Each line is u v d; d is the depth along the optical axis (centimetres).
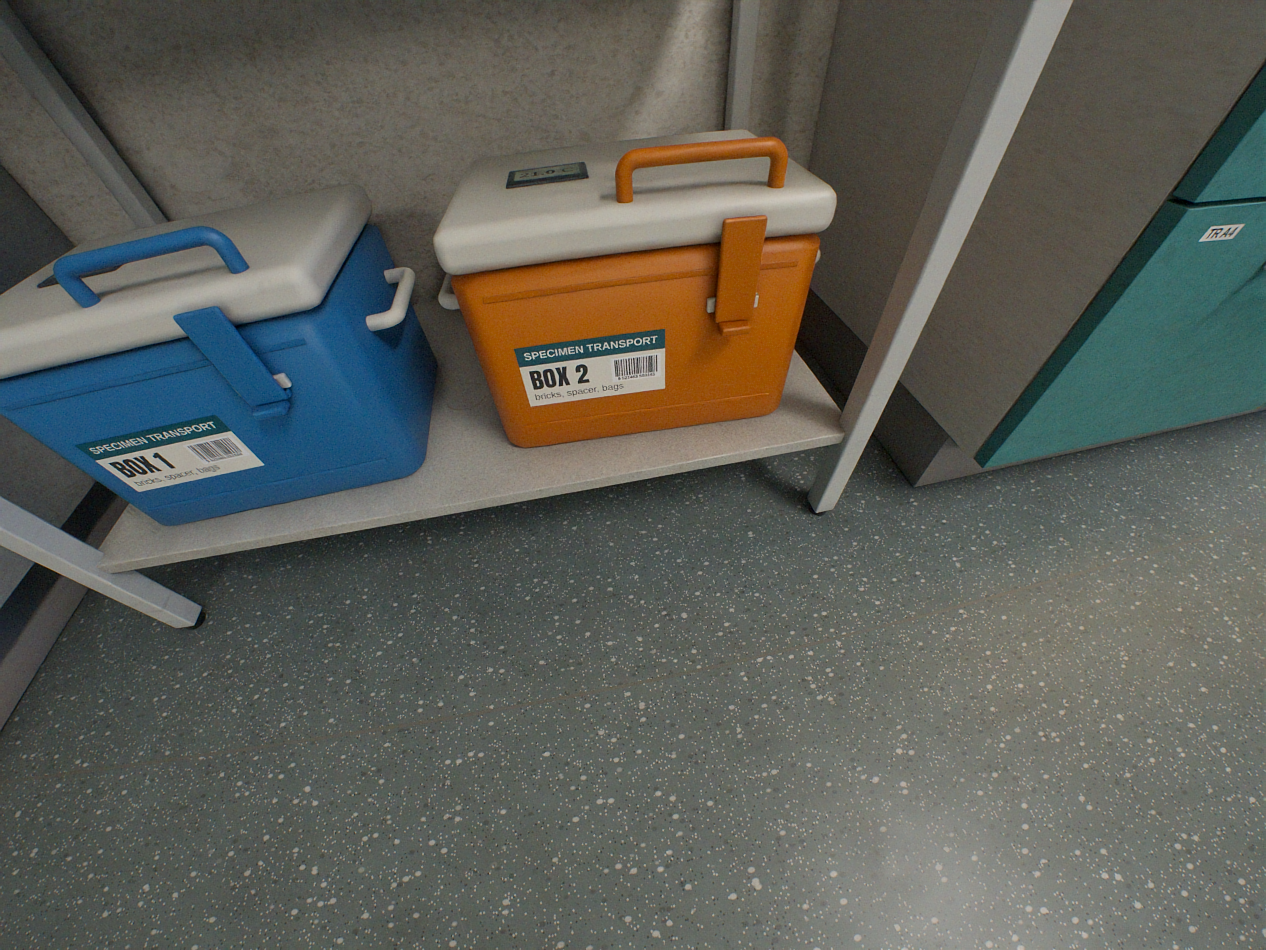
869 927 34.6
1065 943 32.3
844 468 54.7
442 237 34.0
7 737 48.9
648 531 63.7
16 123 51.4
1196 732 40.9
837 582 56.3
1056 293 39.0
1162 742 40.7
